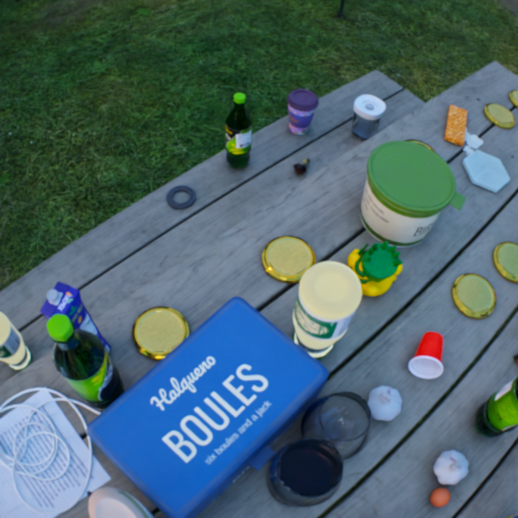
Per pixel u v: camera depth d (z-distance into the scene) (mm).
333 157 1356
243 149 1242
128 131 1999
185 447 554
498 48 2584
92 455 623
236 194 1268
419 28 2609
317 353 709
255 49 2324
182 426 568
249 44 2374
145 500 594
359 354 729
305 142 1382
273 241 819
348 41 2450
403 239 812
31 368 686
